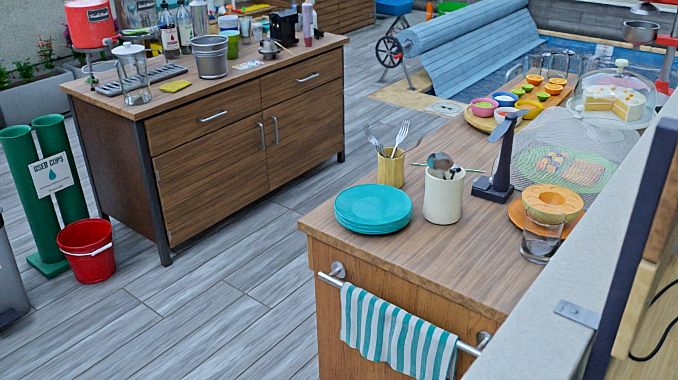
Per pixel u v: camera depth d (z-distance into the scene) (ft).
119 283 7.821
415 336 3.936
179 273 7.999
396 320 4.001
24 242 8.723
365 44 18.220
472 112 6.113
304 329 6.988
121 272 8.037
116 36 7.347
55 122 7.760
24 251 8.517
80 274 7.711
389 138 11.867
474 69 16.196
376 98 13.934
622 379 2.969
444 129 6.016
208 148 8.012
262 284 7.760
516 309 2.617
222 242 8.652
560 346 2.407
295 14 9.062
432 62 14.870
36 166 7.413
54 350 6.722
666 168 1.926
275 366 6.470
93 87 7.576
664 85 6.530
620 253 2.159
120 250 8.506
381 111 13.187
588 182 4.461
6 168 10.957
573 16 18.771
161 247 7.930
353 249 4.214
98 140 7.873
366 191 4.663
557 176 4.599
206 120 7.638
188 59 8.753
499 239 4.231
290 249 8.465
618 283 2.214
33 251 8.511
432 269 3.930
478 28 17.063
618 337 2.243
